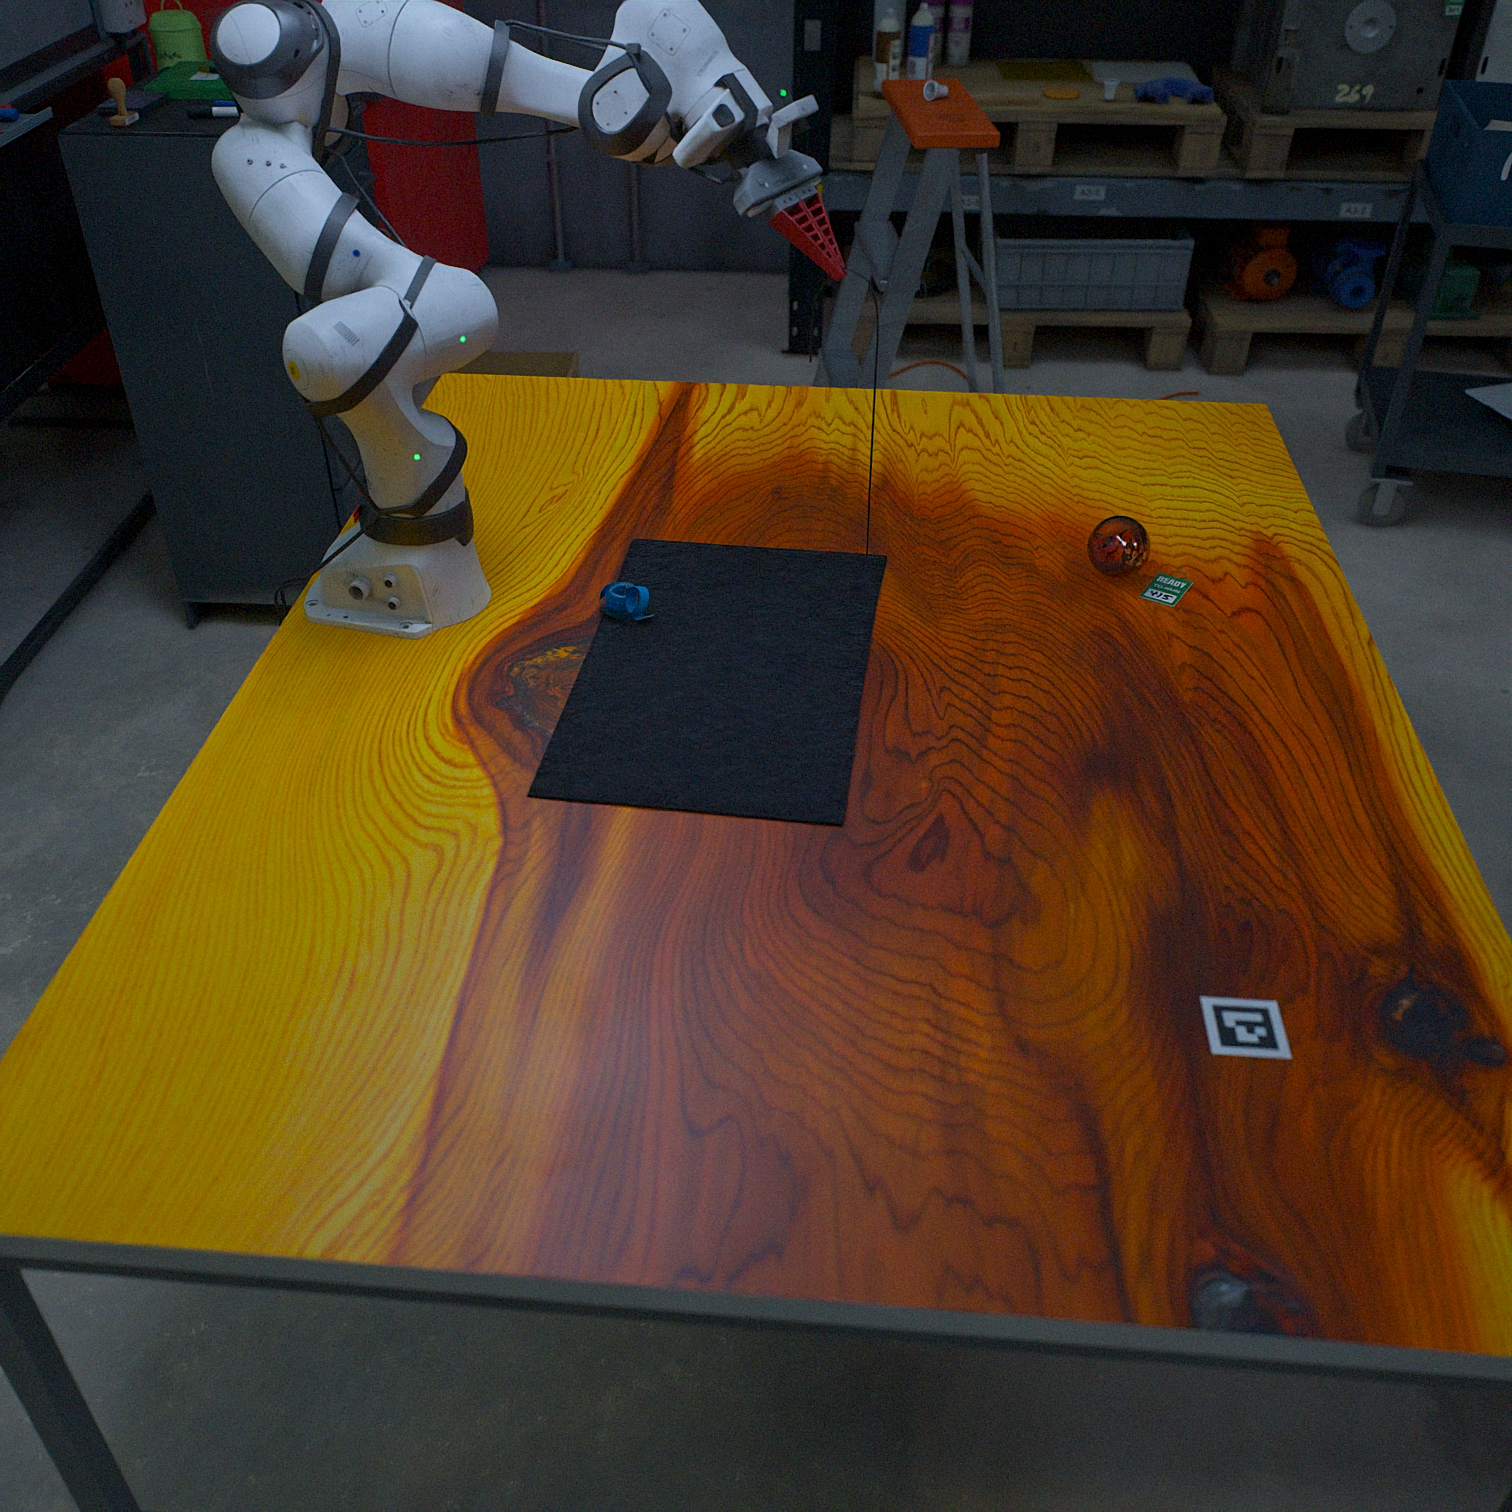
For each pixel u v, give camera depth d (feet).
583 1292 3.537
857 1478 5.542
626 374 13.841
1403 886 4.621
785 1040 4.110
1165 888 4.612
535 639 5.753
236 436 9.355
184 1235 3.606
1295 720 5.329
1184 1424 5.712
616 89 5.161
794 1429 5.694
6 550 11.159
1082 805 4.939
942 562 6.236
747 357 14.172
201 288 8.786
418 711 5.366
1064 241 13.412
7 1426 5.699
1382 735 5.257
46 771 8.987
